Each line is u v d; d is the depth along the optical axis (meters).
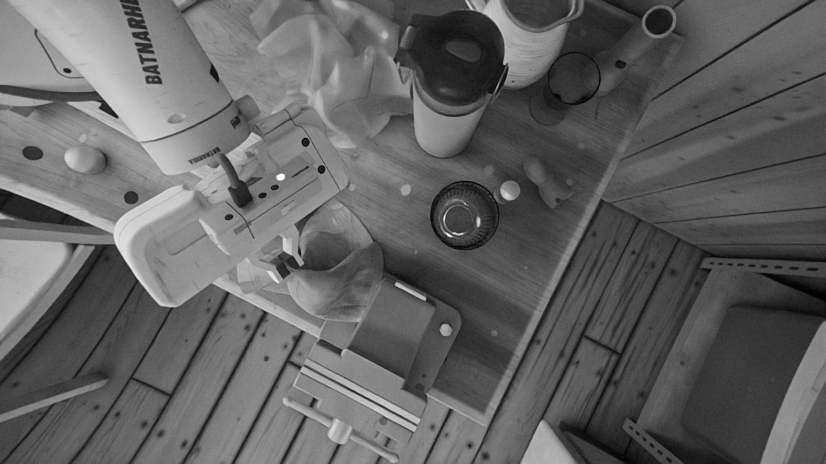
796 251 1.189
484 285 0.618
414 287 0.606
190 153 0.331
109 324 1.488
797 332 1.176
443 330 0.594
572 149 0.626
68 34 0.289
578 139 0.626
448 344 0.601
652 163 1.057
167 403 1.478
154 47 0.299
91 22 0.285
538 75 0.575
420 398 0.490
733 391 1.253
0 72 0.324
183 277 0.362
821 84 0.643
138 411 1.478
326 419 0.562
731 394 1.255
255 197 0.332
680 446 1.379
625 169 1.166
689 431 1.351
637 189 1.260
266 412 1.478
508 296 0.618
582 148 0.626
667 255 1.500
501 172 0.624
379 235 0.621
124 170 0.623
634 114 0.628
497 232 0.621
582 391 1.483
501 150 0.626
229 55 0.630
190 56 0.317
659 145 0.959
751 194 0.987
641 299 1.495
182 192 0.359
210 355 1.485
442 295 0.618
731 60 0.647
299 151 0.403
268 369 1.483
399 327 0.542
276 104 0.627
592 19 0.632
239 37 0.631
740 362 1.271
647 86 0.629
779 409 1.136
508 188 0.573
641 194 1.282
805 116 0.705
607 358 1.487
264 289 0.606
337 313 0.587
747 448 1.165
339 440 0.551
